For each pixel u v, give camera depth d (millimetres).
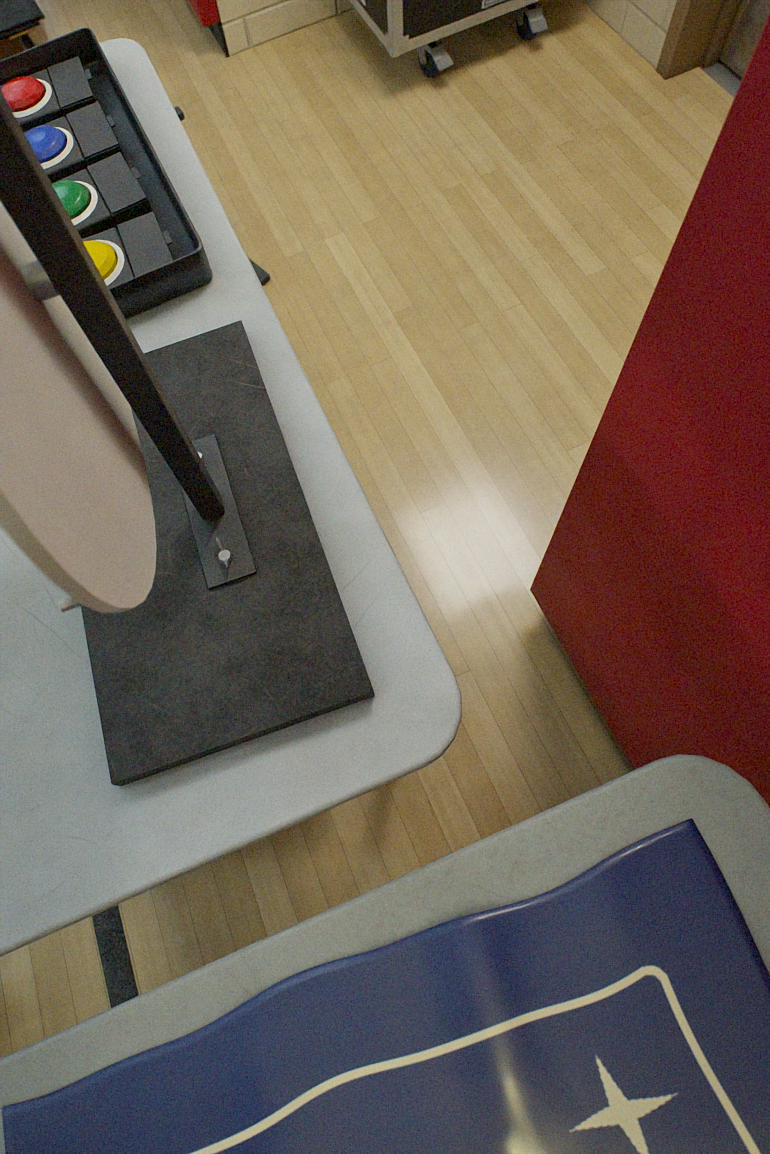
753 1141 518
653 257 1785
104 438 516
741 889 586
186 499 782
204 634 717
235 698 685
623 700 1107
